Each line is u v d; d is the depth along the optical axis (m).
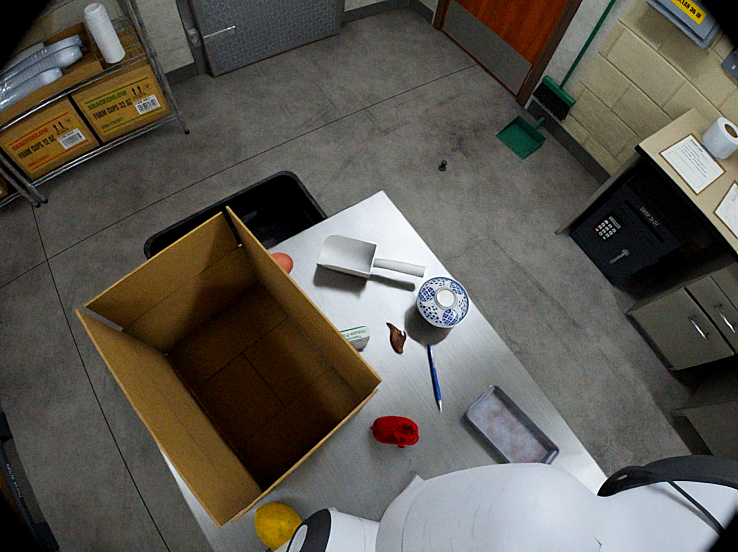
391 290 0.883
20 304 1.630
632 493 0.210
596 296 1.962
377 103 2.342
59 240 1.778
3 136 1.433
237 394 0.756
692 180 1.352
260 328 0.809
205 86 2.270
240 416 0.740
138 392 0.477
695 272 1.588
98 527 1.324
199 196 1.955
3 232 1.759
